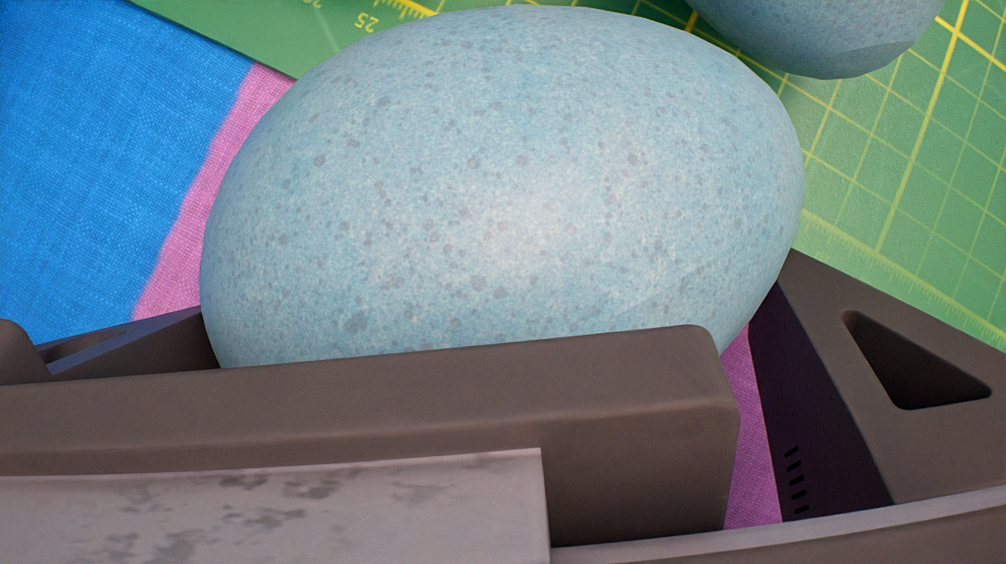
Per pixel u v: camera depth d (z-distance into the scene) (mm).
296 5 120
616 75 72
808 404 84
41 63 120
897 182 129
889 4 85
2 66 119
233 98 123
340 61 78
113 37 121
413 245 67
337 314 69
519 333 68
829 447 77
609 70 72
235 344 78
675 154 71
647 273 70
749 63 126
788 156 81
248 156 78
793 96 127
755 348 104
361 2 121
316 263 69
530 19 77
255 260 73
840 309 85
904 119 129
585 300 69
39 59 120
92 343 86
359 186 68
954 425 67
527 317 68
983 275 131
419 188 67
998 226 131
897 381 82
